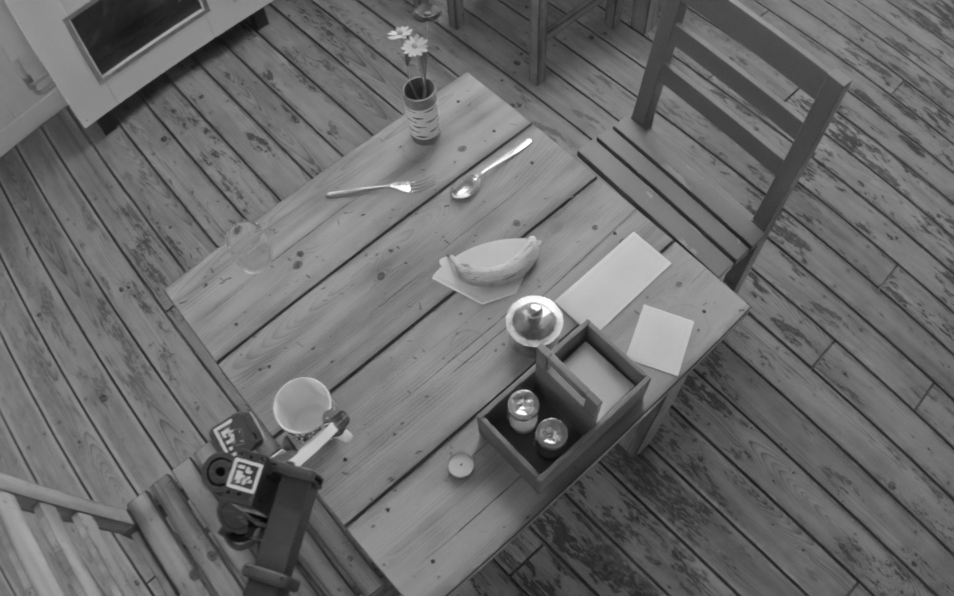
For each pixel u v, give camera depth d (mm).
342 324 1219
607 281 1237
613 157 1725
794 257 2117
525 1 2630
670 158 1722
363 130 2373
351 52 2537
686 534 1774
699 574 1727
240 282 1260
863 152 2289
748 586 1706
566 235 1284
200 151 2362
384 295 1241
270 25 2624
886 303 2039
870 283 2071
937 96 2405
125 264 2174
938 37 2553
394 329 1212
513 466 1091
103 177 2334
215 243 2198
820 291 2065
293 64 2529
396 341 1203
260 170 2314
